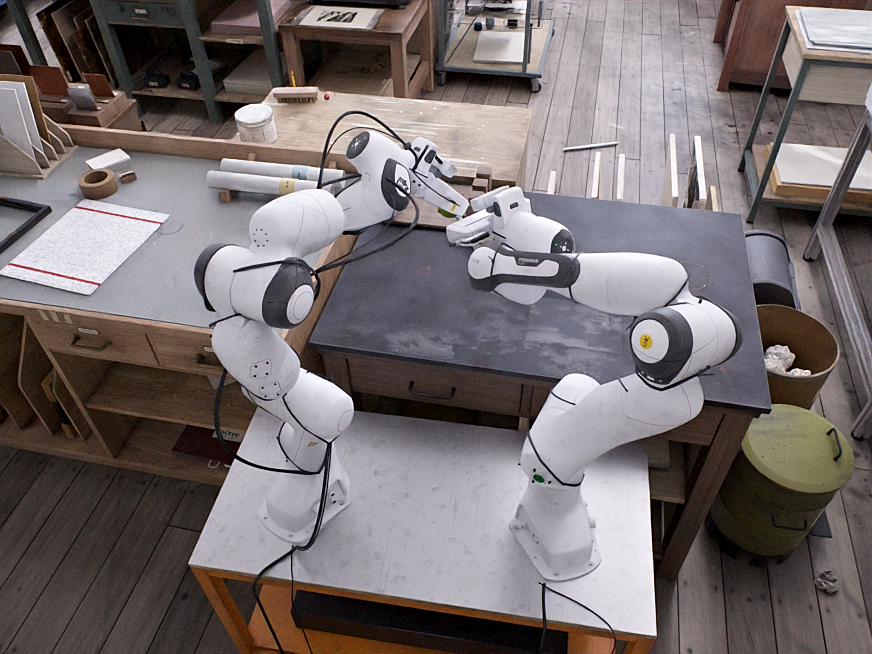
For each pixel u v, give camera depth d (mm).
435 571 1509
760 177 3554
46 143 2315
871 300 3125
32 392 2386
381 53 4524
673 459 2026
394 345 1729
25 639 2123
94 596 2216
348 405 1382
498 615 1459
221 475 2390
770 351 2435
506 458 1713
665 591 2195
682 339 1052
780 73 4381
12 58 2795
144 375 2322
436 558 1531
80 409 2250
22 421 2537
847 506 2395
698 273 1902
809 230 3496
